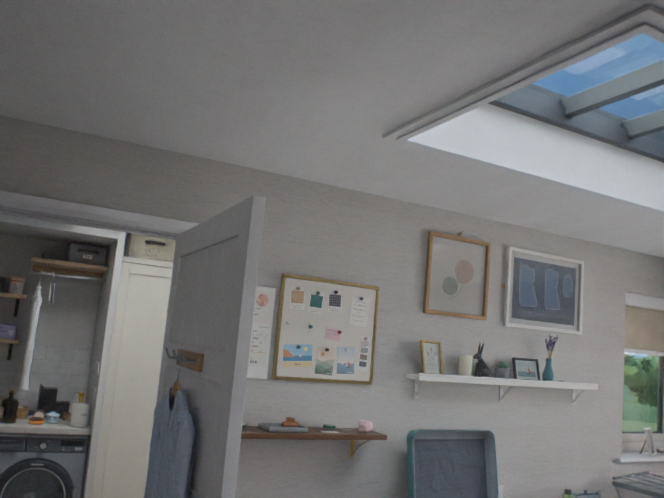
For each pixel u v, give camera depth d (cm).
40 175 245.2
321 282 296.7
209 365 192.9
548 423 356.4
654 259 414.7
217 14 150.3
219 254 204.2
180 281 251.3
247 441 273.8
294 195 295.9
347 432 280.8
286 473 280.7
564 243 376.0
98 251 449.7
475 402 333.5
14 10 155.4
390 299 314.9
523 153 251.2
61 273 437.9
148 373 433.2
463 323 334.7
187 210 271.5
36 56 182.6
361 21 148.0
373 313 308.2
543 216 331.2
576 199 290.8
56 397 435.8
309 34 156.6
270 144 249.6
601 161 272.8
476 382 319.5
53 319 459.0
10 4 152.4
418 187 295.4
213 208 277.0
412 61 166.4
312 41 160.2
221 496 165.2
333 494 290.3
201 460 189.3
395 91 187.1
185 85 196.3
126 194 260.1
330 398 294.4
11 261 449.6
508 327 349.1
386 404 308.1
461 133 237.1
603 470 373.8
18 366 444.2
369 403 303.7
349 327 301.3
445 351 327.5
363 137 231.4
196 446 196.4
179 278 253.8
